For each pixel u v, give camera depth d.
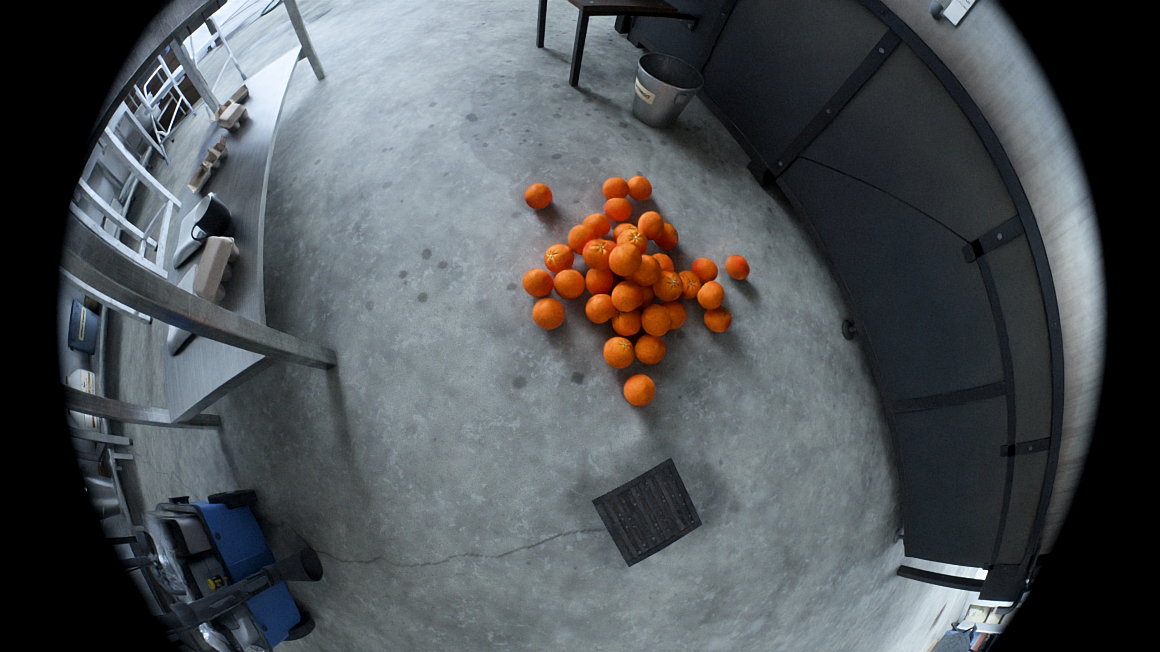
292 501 0.503
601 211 0.804
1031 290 0.172
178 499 0.223
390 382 0.631
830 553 0.630
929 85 0.260
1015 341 0.234
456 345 0.673
